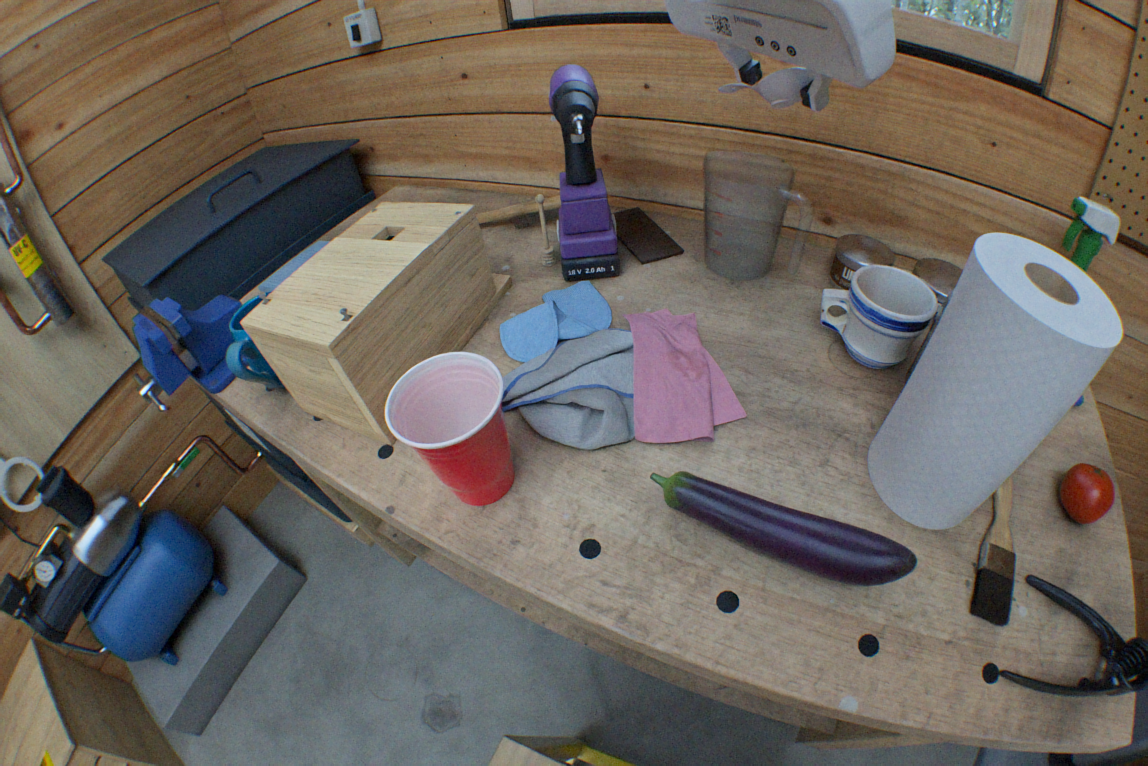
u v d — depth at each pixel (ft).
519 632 3.599
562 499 1.327
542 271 2.157
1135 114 0.876
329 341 1.169
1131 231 1.166
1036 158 1.342
